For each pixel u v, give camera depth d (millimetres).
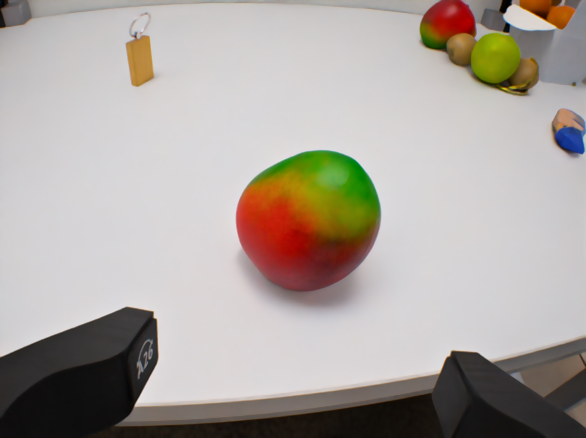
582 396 533
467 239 271
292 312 220
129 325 93
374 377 195
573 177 345
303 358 201
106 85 400
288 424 873
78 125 341
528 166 349
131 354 86
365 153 336
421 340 212
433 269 249
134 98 380
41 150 311
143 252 242
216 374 191
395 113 393
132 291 221
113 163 303
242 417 236
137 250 243
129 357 85
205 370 192
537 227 287
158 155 314
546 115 440
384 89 432
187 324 209
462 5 504
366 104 402
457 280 244
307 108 385
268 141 338
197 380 187
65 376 73
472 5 700
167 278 230
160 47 482
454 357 98
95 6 611
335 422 883
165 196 280
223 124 353
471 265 254
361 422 885
